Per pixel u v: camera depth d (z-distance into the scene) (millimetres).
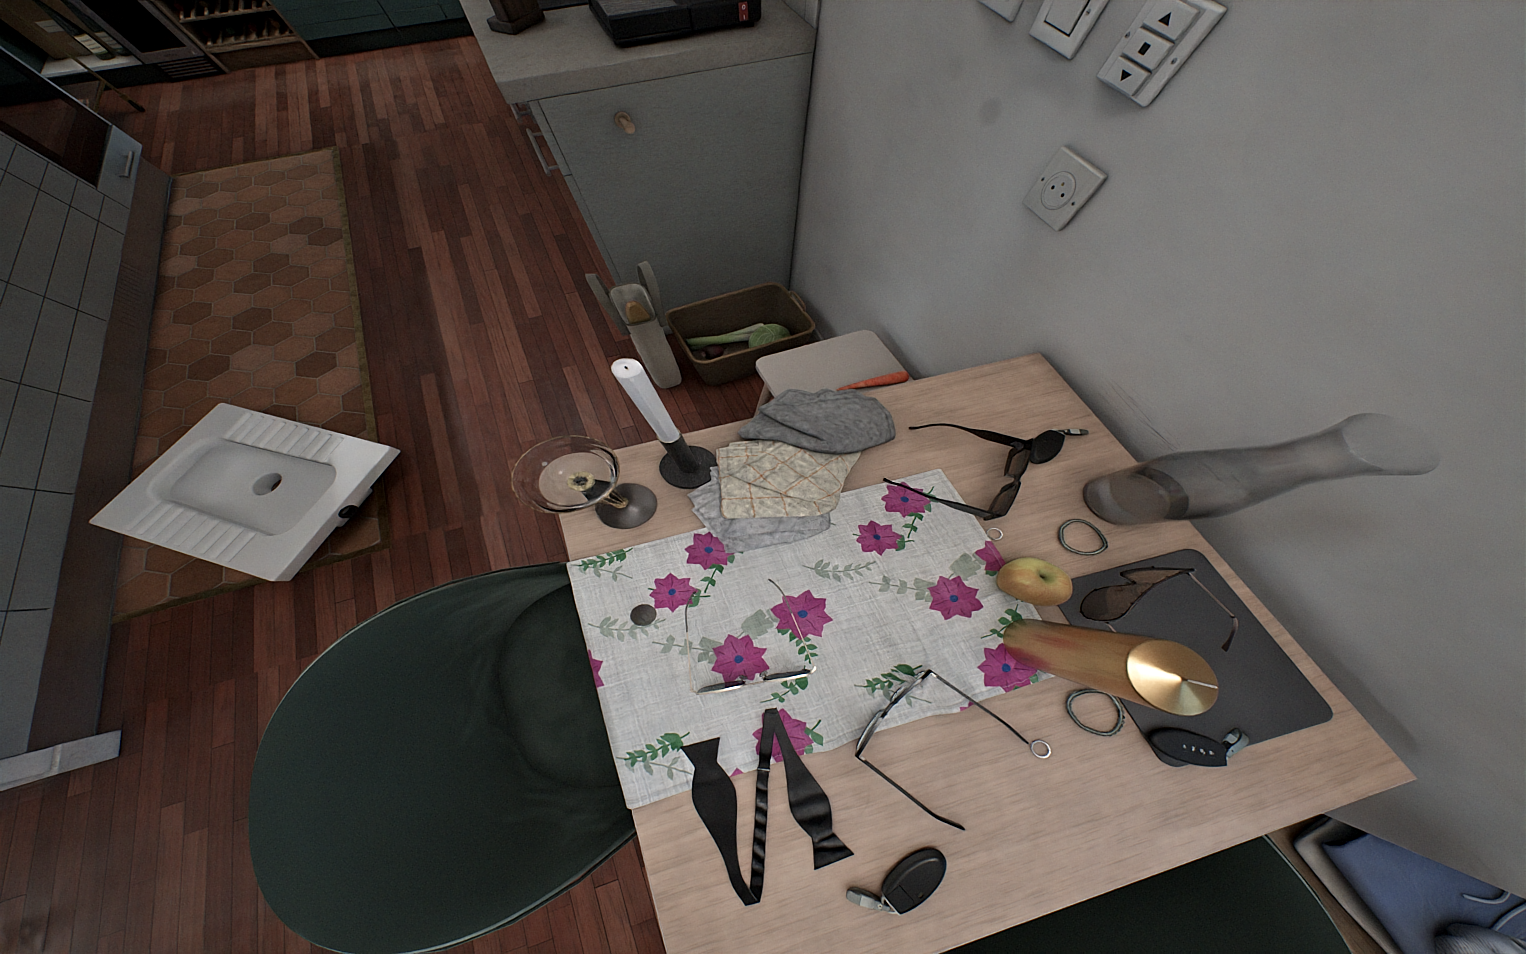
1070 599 519
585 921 942
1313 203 365
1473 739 423
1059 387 649
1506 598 364
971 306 781
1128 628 504
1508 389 320
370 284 1756
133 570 1279
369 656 558
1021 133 562
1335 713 468
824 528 536
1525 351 307
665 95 858
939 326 889
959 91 616
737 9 794
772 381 1008
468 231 1881
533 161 2085
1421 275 332
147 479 1178
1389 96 311
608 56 793
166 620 1218
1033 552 546
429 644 631
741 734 467
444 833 535
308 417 1493
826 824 433
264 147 2164
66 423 1273
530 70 776
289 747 476
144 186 1919
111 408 1441
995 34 537
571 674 741
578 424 1467
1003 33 528
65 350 1348
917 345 991
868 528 561
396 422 1480
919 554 546
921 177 753
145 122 2273
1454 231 311
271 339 1642
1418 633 425
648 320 1125
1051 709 474
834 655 498
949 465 598
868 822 435
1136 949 492
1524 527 340
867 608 519
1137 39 409
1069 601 518
